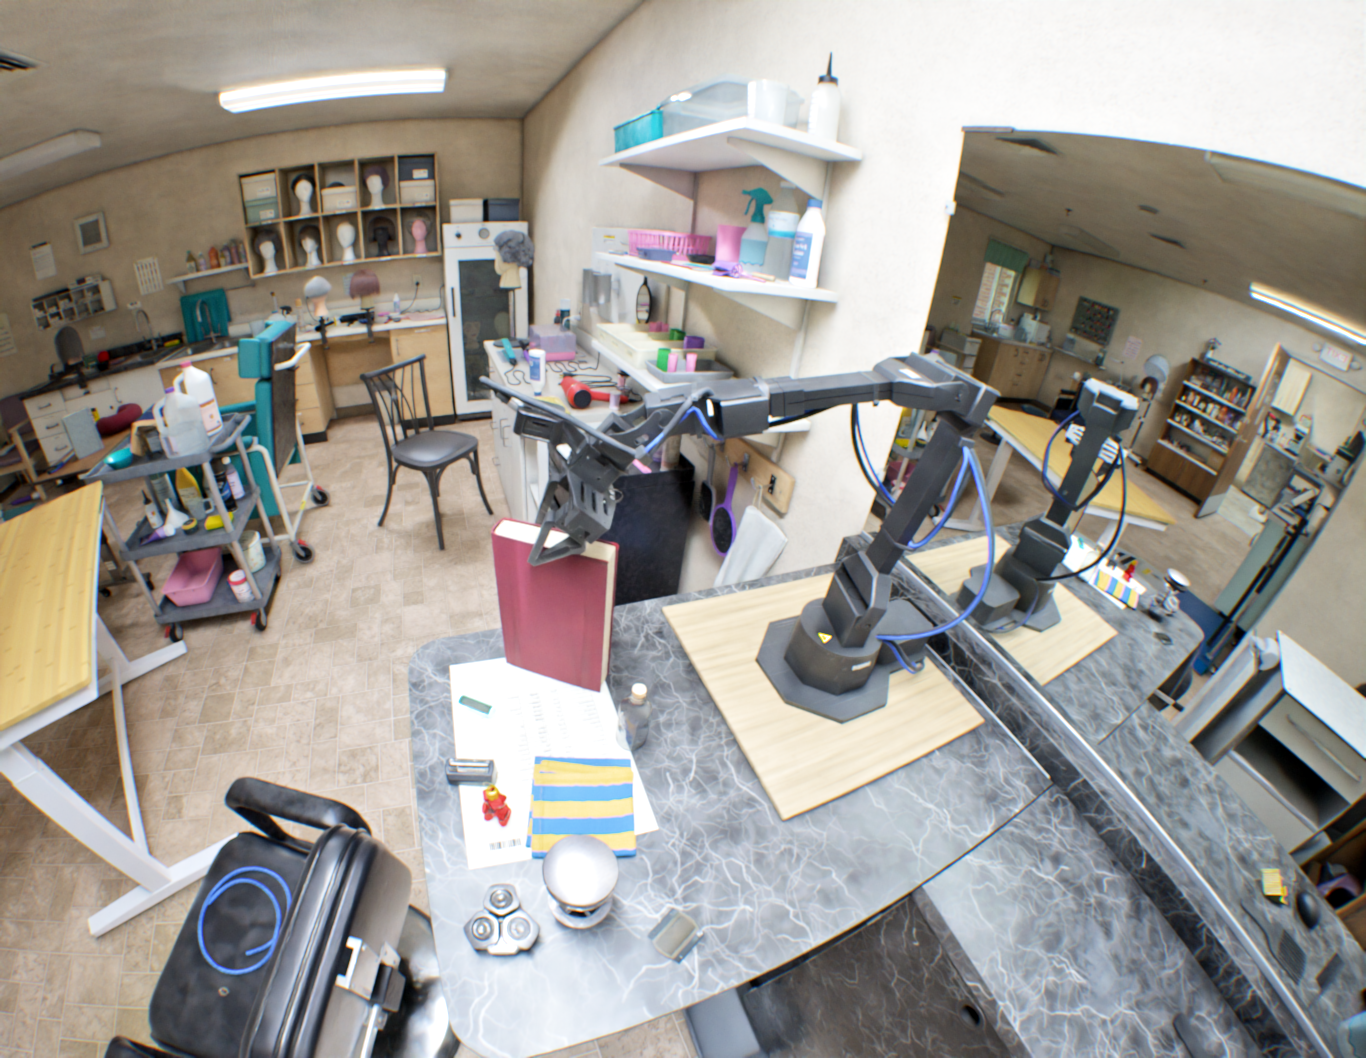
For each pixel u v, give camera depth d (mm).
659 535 1594
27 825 1028
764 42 824
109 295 2654
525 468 2061
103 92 1097
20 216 2010
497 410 2610
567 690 671
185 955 606
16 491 2943
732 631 765
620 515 1500
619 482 1432
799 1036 693
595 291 1903
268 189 2631
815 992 647
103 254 2509
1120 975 305
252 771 1423
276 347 1868
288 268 2991
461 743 591
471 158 3184
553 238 2804
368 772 1490
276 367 1888
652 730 624
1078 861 430
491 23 1398
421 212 3168
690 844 499
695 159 1006
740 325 1223
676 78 1192
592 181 2021
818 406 461
